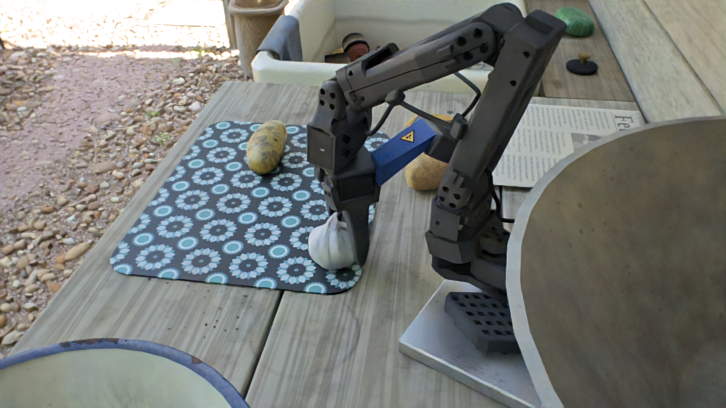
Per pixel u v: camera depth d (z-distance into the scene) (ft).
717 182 0.767
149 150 7.883
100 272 1.844
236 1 9.293
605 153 0.734
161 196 2.155
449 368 1.483
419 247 1.917
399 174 2.263
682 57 2.283
